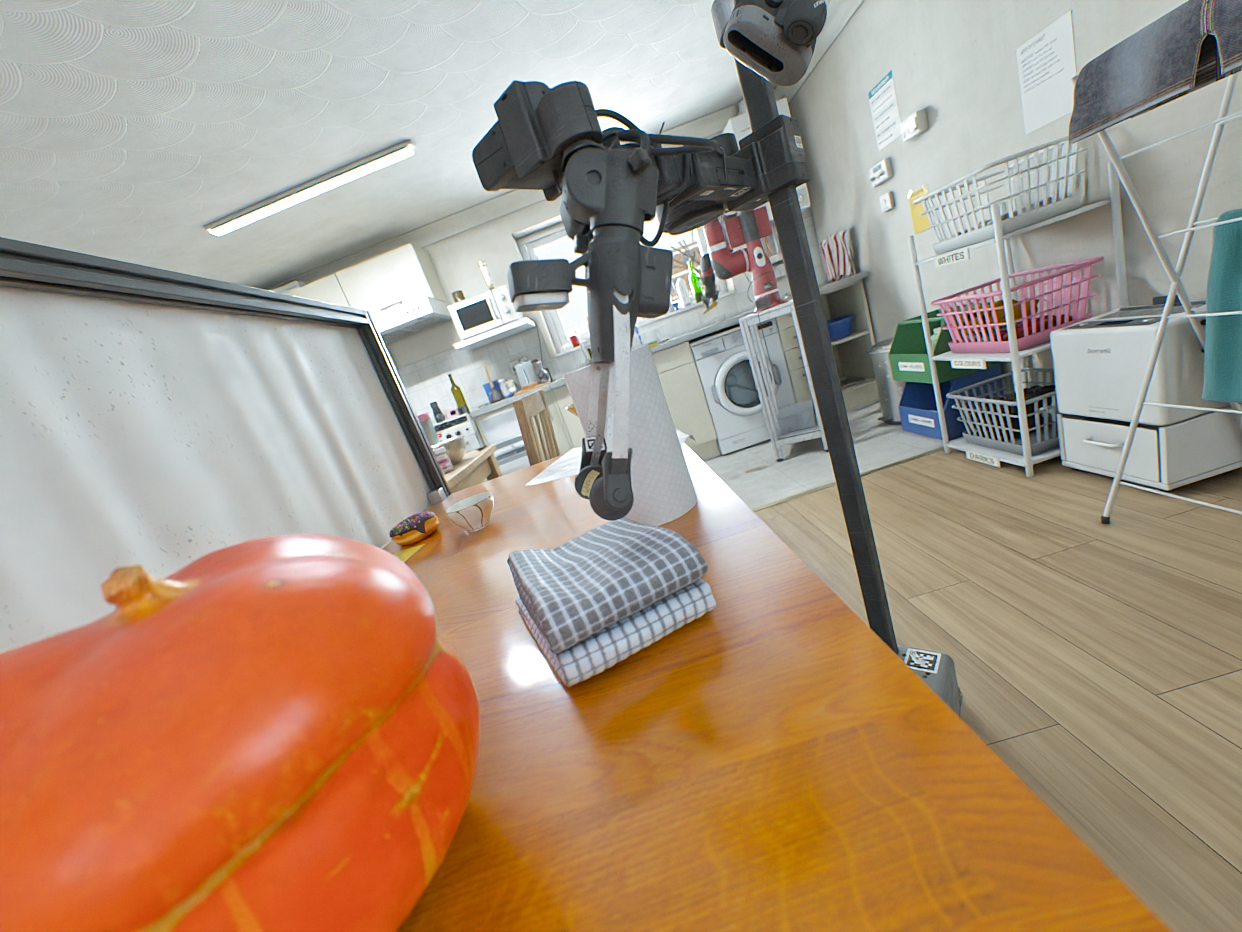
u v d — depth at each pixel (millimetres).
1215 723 789
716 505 616
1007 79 1730
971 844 185
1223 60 818
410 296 3255
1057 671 981
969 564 1391
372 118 2026
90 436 550
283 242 2837
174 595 217
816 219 3381
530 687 382
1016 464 1765
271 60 1554
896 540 1637
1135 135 1411
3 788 137
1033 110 1677
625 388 366
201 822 140
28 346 516
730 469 3002
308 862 165
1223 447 1325
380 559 283
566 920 209
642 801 252
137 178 1860
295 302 965
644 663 362
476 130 2402
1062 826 180
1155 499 1372
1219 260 1107
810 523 1967
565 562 437
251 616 180
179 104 1590
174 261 2589
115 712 148
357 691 182
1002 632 1122
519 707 363
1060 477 1652
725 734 275
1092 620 1066
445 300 3509
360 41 1609
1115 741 819
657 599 369
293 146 2018
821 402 849
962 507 1689
